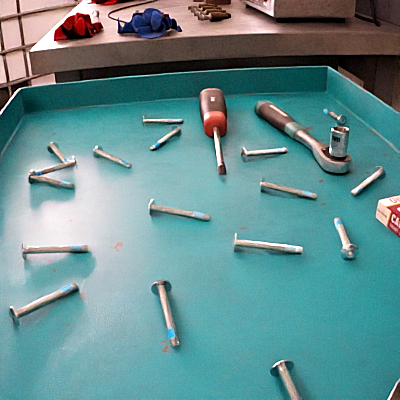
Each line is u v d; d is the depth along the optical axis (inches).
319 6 34.97
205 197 16.40
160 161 19.07
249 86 26.34
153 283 11.75
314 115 23.47
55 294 11.71
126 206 16.00
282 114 21.40
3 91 108.52
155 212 15.61
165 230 14.66
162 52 31.46
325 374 9.58
